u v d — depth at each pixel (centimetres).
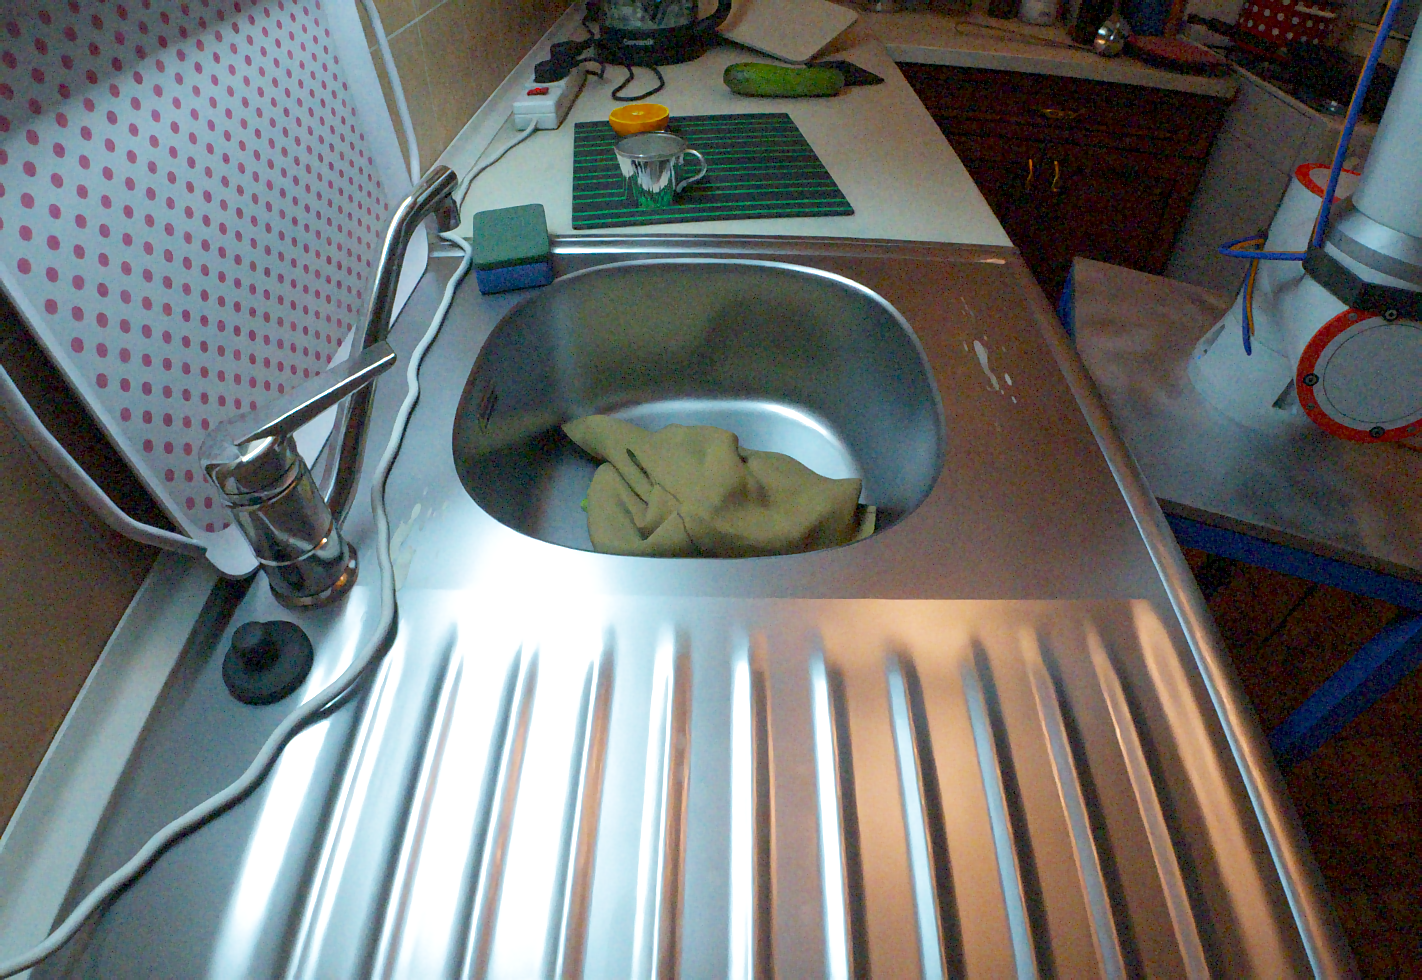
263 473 33.4
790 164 80.5
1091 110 132.8
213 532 39.9
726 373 73.7
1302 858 29.1
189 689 36.0
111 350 32.4
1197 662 37.1
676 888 30.3
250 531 35.4
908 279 64.2
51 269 28.7
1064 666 37.8
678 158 69.2
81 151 29.8
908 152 85.2
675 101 98.1
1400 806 110.3
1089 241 153.3
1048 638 38.9
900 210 73.4
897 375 61.3
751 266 66.3
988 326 59.2
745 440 72.0
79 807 30.0
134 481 36.5
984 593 40.6
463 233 70.1
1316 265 44.3
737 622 39.8
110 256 32.1
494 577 41.5
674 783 33.5
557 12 127.8
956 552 42.7
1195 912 28.4
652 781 33.8
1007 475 47.1
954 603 40.2
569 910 29.4
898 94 102.2
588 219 70.6
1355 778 114.7
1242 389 62.0
